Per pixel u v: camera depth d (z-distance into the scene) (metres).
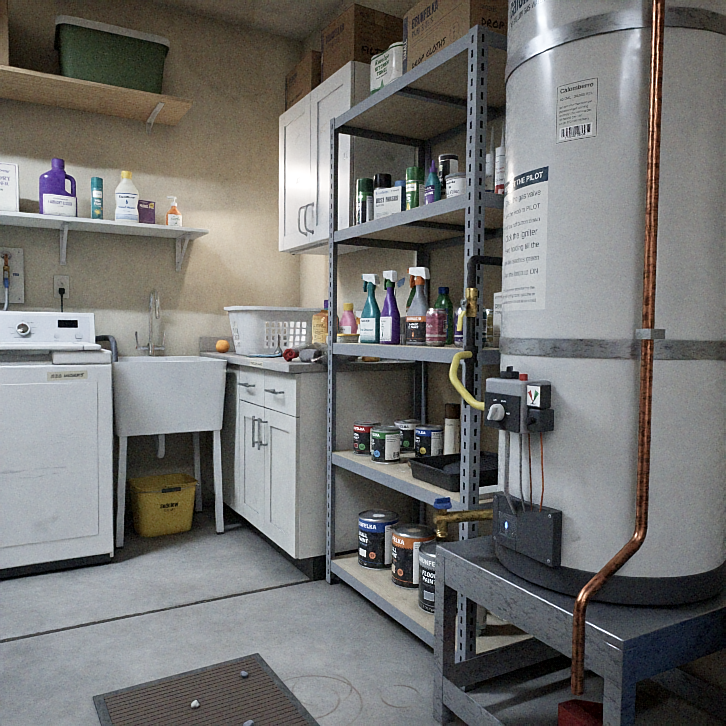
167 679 1.833
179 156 3.527
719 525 1.341
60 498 2.620
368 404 2.666
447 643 1.637
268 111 3.763
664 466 1.273
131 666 1.911
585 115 1.283
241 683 1.813
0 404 2.500
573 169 1.302
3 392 2.503
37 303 3.223
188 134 3.545
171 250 3.530
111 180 3.364
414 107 2.302
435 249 2.668
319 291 3.671
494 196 1.760
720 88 1.265
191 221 3.576
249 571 2.675
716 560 1.340
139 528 3.104
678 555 1.288
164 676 1.858
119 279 3.406
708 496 1.309
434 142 2.642
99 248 3.351
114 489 3.444
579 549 1.320
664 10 1.172
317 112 2.911
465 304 1.653
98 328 3.367
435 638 1.658
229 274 3.695
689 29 1.235
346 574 2.419
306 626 2.183
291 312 3.330
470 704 1.537
